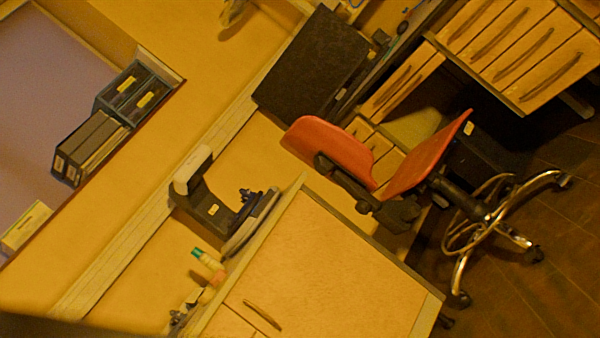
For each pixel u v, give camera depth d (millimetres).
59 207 2596
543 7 2043
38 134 2948
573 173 2392
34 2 3304
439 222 3358
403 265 2398
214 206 2627
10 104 2954
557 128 2825
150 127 2934
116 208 2705
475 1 2148
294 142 2332
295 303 2149
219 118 3038
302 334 2112
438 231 3275
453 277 2404
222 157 3024
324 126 2178
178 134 2979
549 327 1857
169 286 2656
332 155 2278
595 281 1815
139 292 2595
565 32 2065
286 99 3083
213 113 3108
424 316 2347
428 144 2488
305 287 2190
